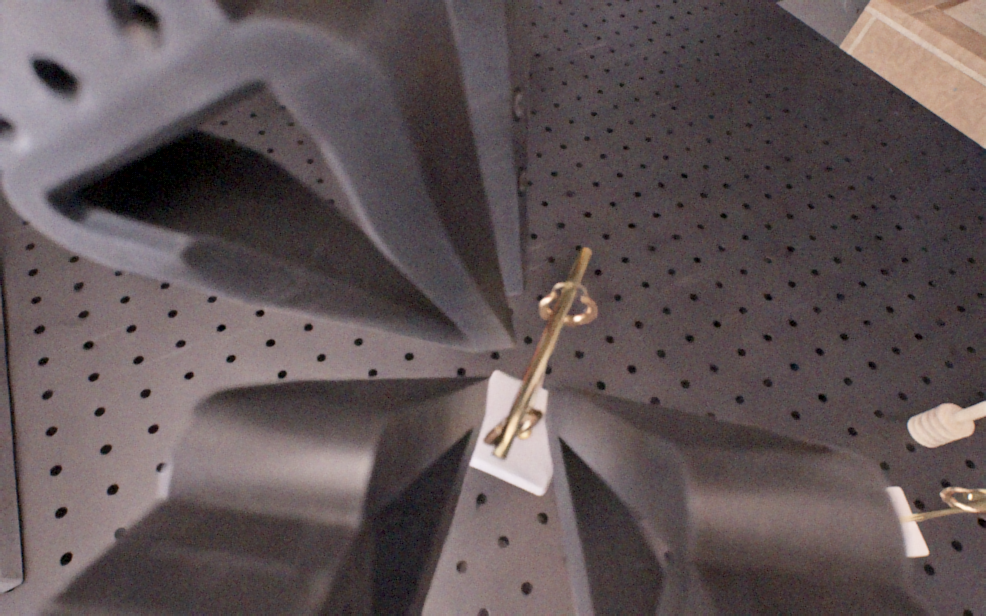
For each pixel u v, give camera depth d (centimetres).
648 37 54.0
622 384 32.7
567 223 39.6
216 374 31.5
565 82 49.2
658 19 56.0
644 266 37.9
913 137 47.7
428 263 5.9
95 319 33.0
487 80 8.2
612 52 52.7
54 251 35.5
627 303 36.0
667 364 33.7
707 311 36.1
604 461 7.2
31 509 26.9
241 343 32.7
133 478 28.0
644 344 34.4
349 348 32.9
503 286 8.9
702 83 50.3
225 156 6.8
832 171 44.6
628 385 32.7
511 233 10.4
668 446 5.0
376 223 5.1
